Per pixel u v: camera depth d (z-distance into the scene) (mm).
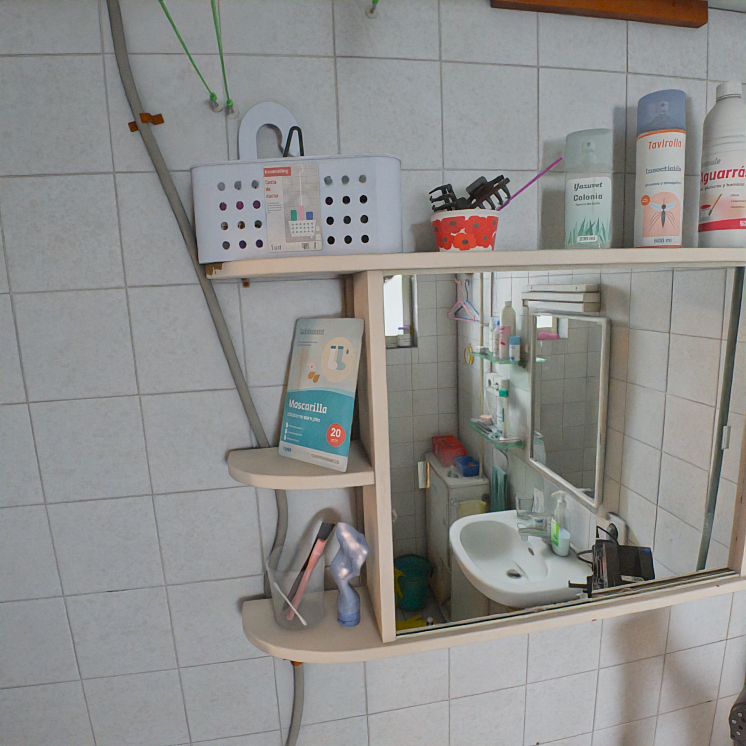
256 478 602
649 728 961
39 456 670
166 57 616
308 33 641
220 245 554
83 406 670
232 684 779
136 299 659
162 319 669
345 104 664
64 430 670
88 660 731
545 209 739
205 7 614
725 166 655
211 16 617
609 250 591
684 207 779
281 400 717
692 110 754
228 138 646
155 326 669
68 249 634
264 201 545
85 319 652
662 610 911
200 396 696
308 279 697
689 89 747
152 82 618
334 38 649
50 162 613
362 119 672
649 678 936
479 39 680
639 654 920
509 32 686
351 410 596
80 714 743
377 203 543
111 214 636
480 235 597
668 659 936
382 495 602
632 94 732
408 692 840
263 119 628
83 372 662
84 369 662
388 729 847
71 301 645
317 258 537
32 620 706
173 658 754
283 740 814
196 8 613
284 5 630
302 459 642
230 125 644
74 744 750
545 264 582
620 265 610
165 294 665
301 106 655
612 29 710
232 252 555
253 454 675
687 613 924
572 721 919
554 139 723
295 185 540
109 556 710
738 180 652
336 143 671
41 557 693
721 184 661
